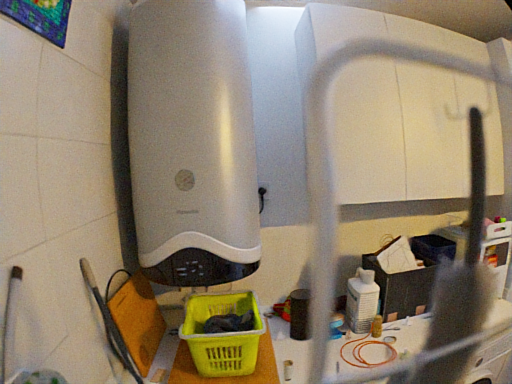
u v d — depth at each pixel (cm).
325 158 18.2
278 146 139.5
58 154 68.9
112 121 107.0
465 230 121.5
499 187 108.6
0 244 44.5
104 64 95.4
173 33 88.7
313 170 18.8
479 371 87.6
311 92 17.9
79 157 81.1
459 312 23.2
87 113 85.3
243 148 101.7
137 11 91.7
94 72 88.0
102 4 85.1
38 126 58.6
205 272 98.9
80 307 74.5
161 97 92.5
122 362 96.3
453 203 143.5
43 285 58.3
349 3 124.1
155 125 94.4
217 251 99.6
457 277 25.8
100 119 95.8
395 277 113.6
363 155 107.0
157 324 121.2
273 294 149.9
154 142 95.3
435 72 101.4
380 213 144.2
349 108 104.5
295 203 143.3
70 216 74.9
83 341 72.2
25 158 54.1
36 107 56.9
